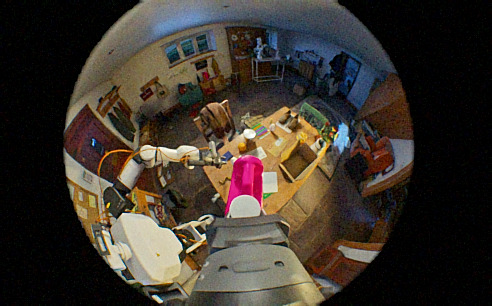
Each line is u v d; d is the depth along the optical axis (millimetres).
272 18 933
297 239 909
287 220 1105
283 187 704
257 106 2315
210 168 846
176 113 2584
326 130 666
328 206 1053
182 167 1698
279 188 705
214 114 886
